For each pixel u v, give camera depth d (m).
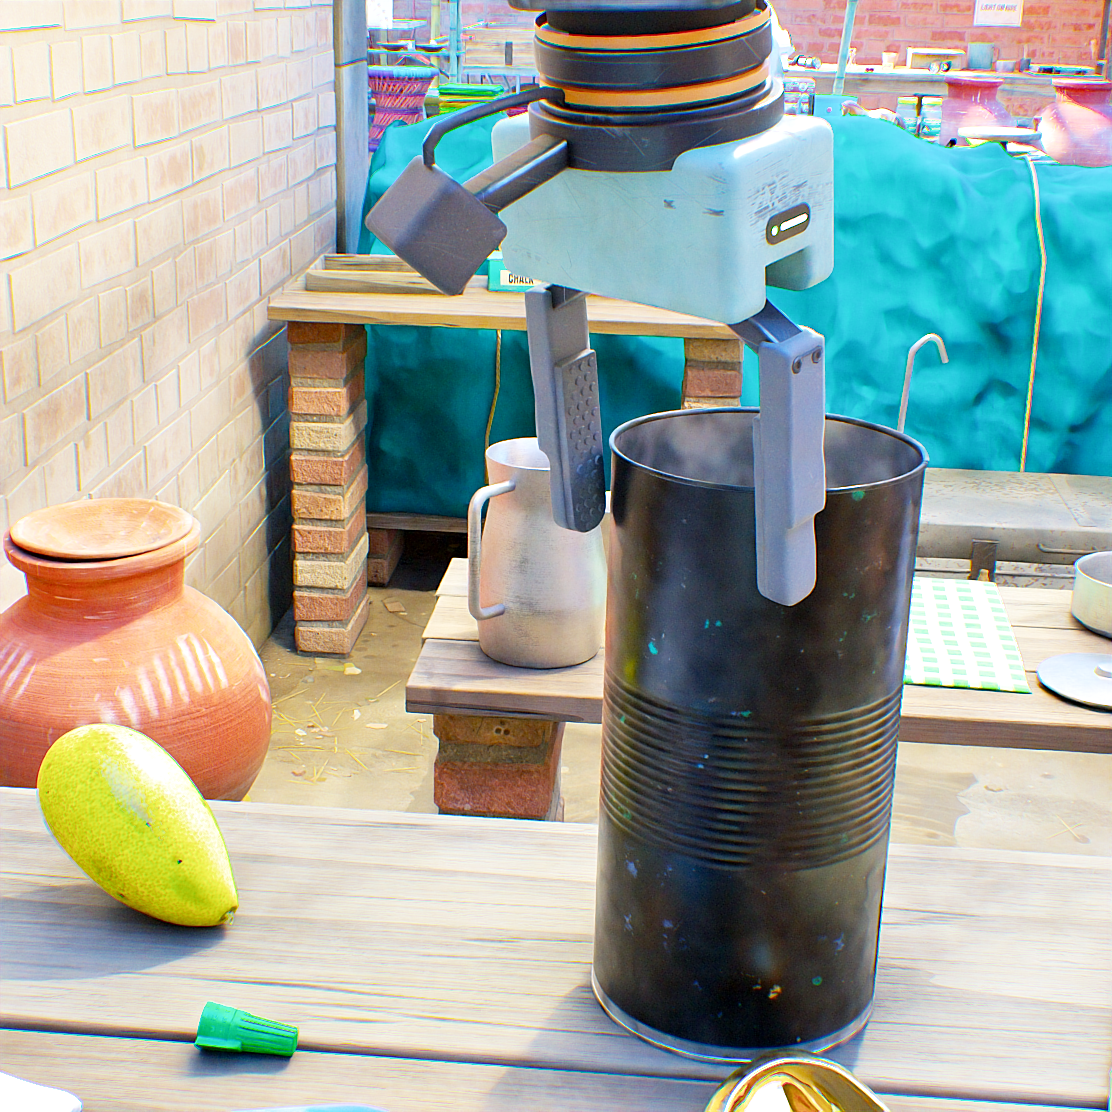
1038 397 3.721
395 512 3.925
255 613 3.531
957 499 3.430
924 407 3.754
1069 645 1.706
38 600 1.676
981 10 11.398
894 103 11.636
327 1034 0.597
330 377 3.359
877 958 0.651
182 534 1.689
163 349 2.830
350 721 3.265
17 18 2.169
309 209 3.803
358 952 0.646
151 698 1.642
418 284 3.372
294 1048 0.585
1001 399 3.769
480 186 0.457
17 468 2.250
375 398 3.850
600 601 1.615
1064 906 0.691
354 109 4.136
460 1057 0.590
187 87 2.890
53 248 2.337
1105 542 3.274
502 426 3.848
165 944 0.648
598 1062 0.587
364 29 4.191
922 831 2.898
